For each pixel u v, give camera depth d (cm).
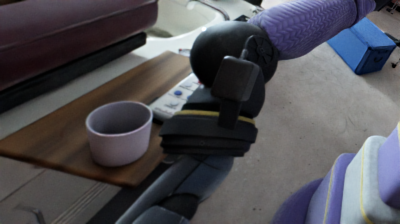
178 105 50.9
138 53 70.1
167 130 16.8
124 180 39.3
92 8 45.5
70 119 41.7
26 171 42.7
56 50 40.7
